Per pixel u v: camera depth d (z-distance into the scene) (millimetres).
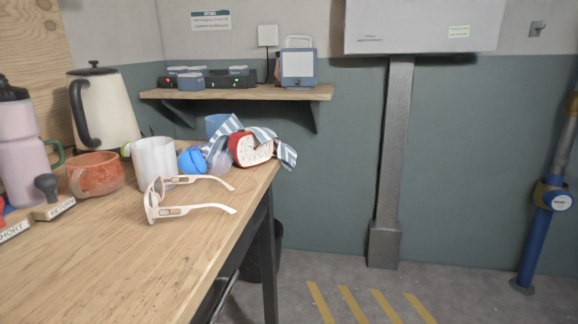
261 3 1420
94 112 748
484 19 1119
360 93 1476
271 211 904
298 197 1739
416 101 1441
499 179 1493
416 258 1731
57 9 861
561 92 1317
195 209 548
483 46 1149
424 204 1611
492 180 1501
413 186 1588
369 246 1658
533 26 1251
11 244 463
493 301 1468
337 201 1701
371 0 1166
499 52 1309
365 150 1570
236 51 1519
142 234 480
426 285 1573
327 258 1786
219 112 1650
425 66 1382
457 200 1569
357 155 1587
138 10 1393
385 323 1368
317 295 1527
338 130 1560
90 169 565
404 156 1542
